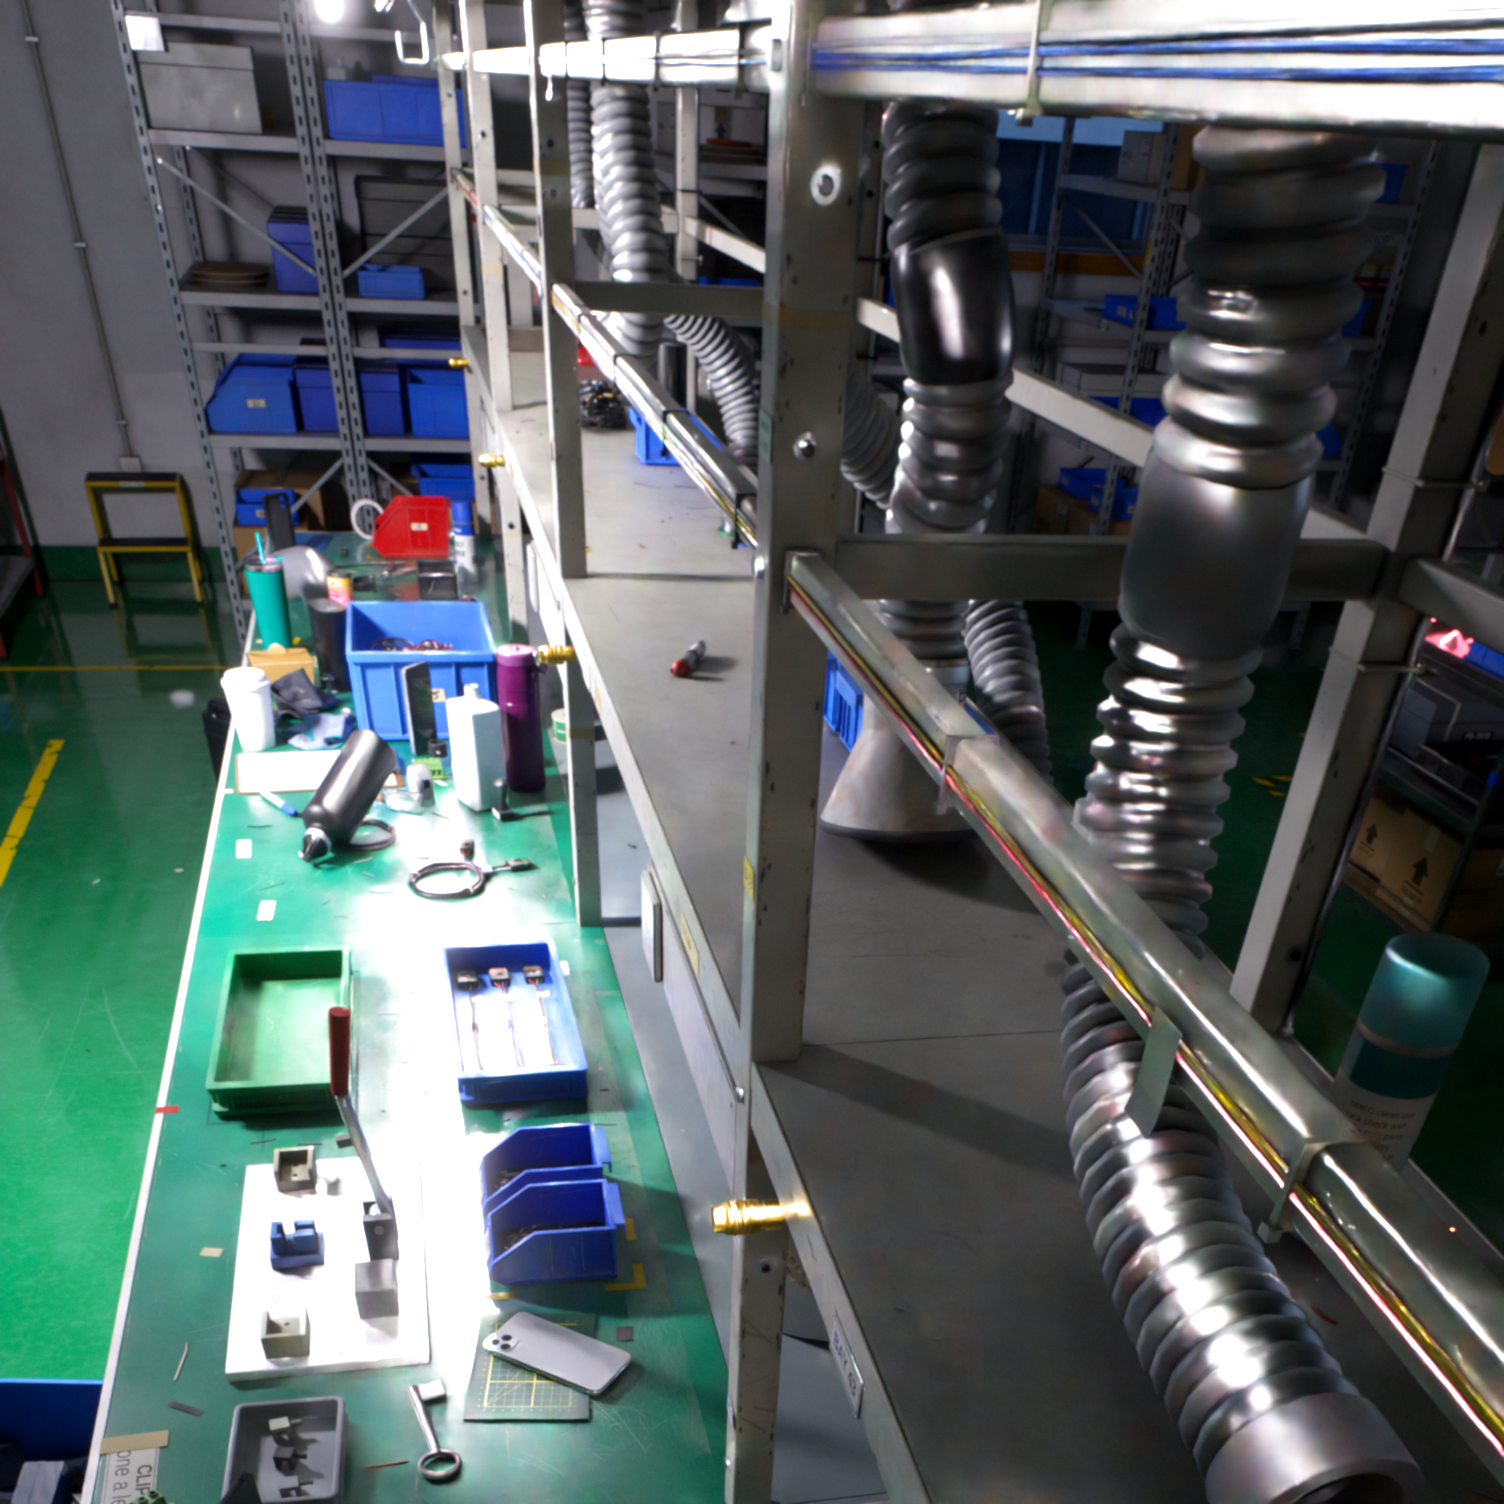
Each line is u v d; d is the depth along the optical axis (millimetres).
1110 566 835
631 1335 1576
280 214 5306
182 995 2090
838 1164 923
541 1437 1451
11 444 6181
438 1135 1852
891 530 1138
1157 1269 717
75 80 5451
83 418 6170
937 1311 816
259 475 6102
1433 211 6666
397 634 3105
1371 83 290
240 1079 1913
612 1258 1625
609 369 1362
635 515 2277
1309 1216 356
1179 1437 748
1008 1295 830
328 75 5374
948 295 990
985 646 1735
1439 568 838
